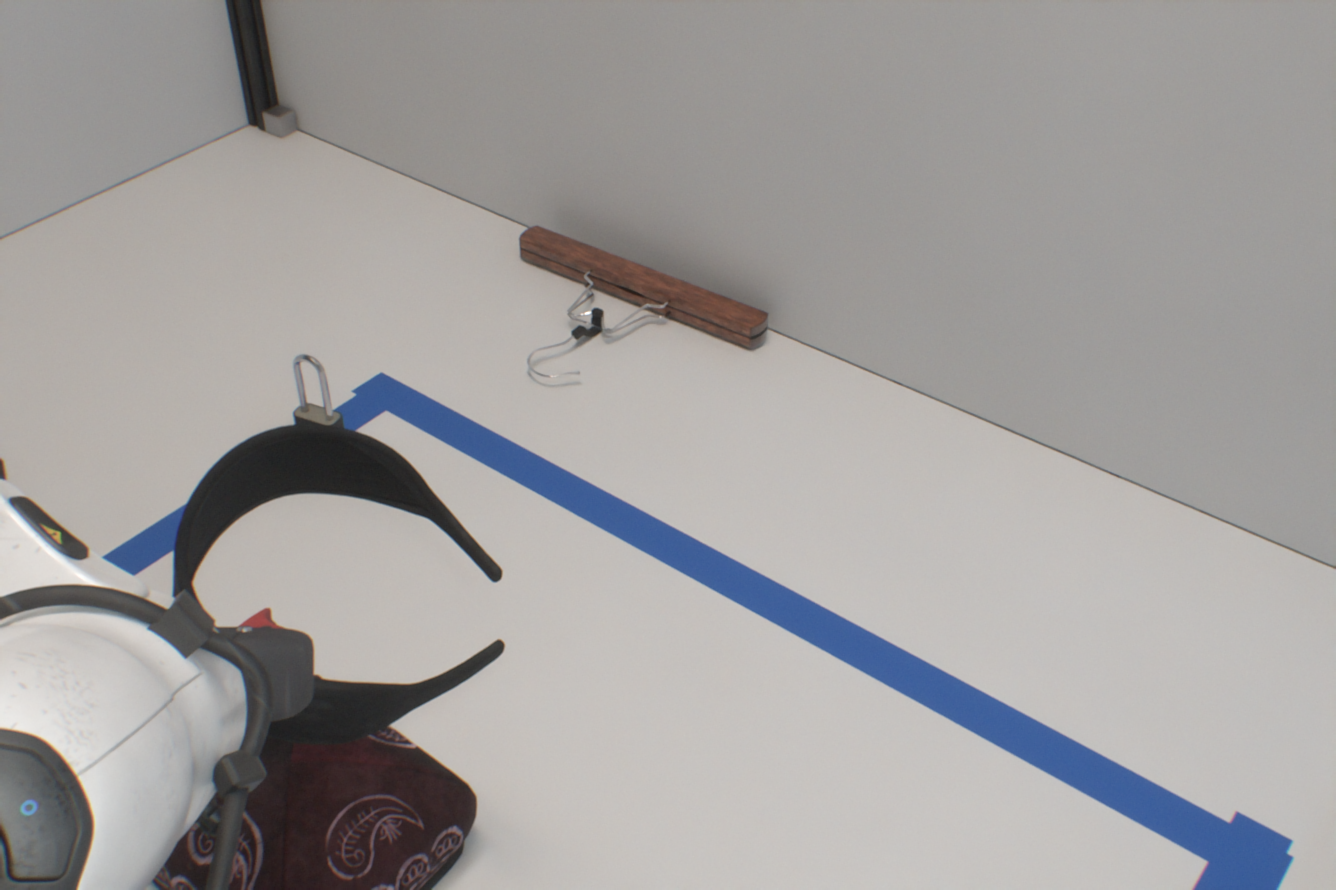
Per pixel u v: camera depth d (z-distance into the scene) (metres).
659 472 1.273
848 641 1.116
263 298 1.483
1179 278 1.141
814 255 1.363
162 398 1.349
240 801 0.445
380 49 1.603
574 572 1.173
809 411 1.344
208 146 1.741
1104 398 1.242
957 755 1.031
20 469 1.267
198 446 1.295
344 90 1.680
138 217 1.608
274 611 1.136
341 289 1.498
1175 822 0.988
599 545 1.199
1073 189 1.159
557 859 0.960
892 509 1.237
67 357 1.399
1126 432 1.246
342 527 1.213
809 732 1.046
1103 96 1.103
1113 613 1.143
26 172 1.564
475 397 1.356
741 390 1.368
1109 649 1.113
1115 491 1.259
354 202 1.639
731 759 1.026
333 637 1.115
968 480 1.269
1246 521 1.217
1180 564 1.188
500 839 0.972
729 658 1.102
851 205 1.306
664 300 1.446
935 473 1.276
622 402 1.352
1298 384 1.124
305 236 1.580
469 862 0.957
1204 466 1.215
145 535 1.202
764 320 1.407
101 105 1.607
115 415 1.329
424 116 1.614
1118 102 1.098
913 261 1.295
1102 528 1.221
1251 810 0.996
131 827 0.355
